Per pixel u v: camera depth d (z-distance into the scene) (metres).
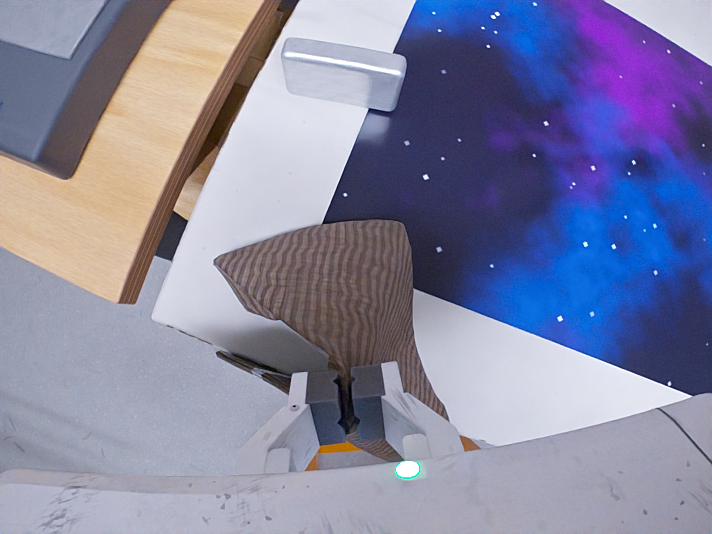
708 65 0.243
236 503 0.073
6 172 0.196
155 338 1.055
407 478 0.075
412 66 0.219
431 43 0.222
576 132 0.224
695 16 0.248
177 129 0.207
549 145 0.222
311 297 0.155
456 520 0.065
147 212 0.202
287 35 0.217
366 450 0.152
